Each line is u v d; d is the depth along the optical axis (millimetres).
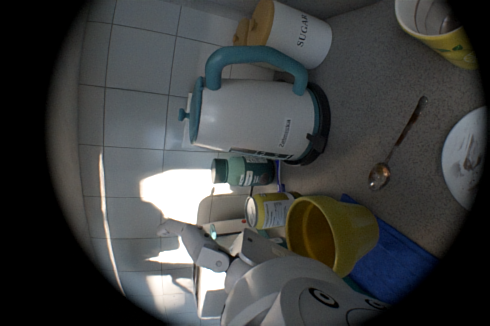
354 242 192
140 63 439
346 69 324
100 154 447
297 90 339
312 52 357
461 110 171
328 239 272
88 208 458
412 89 222
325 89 368
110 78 419
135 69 437
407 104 227
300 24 326
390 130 245
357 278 253
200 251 123
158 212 543
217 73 276
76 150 404
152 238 553
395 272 206
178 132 514
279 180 468
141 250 547
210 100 289
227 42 508
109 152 455
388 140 247
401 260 203
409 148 220
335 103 342
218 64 264
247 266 110
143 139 483
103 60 404
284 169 475
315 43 348
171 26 445
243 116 300
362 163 280
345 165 309
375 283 226
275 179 511
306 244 263
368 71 284
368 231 220
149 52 441
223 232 478
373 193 258
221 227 495
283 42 329
